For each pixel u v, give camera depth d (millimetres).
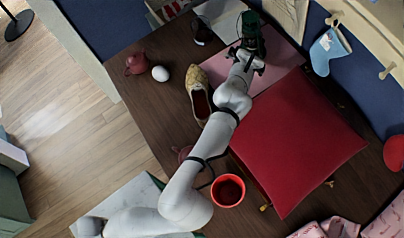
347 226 866
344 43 813
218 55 1217
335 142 877
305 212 923
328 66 972
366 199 892
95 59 1771
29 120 2368
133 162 2047
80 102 2328
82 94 2356
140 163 2036
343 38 805
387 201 868
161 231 685
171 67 1234
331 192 931
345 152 877
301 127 902
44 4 1246
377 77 812
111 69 1288
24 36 2866
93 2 1449
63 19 1393
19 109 2446
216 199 925
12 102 2503
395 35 447
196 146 701
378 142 960
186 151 1012
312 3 906
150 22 1680
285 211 866
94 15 1525
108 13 1573
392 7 473
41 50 2690
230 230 946
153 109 1171
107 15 1580
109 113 2235
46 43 2715
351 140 884
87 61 1748
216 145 695
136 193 1192
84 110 2290
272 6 1037
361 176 928
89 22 1543
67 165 2127
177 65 1232
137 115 1173
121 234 721
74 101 2344
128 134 2138
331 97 1063
